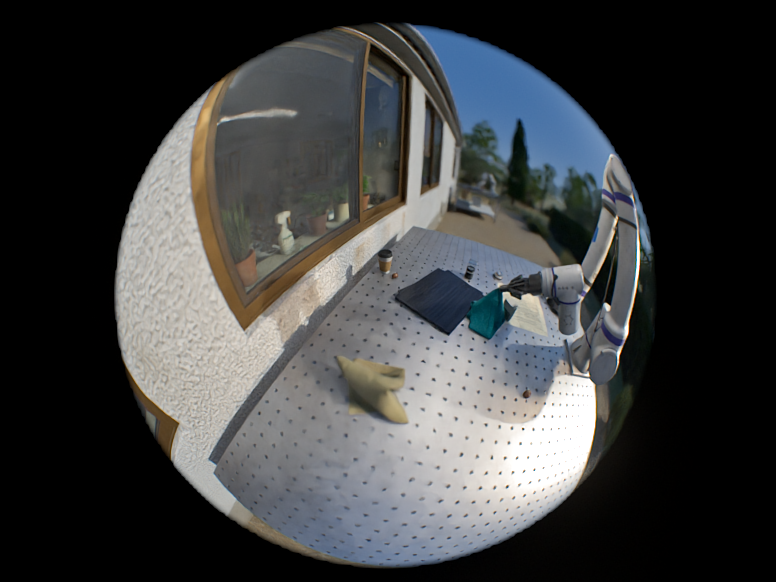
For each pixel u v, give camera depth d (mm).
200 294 278
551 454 217
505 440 331
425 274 928
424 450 350
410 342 623
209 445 220
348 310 728
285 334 639
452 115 1979
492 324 637
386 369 542
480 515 137
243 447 271
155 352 122
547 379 456
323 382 497
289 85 588
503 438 338
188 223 195
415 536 116
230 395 384
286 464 278
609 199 143
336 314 710
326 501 211
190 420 185
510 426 362
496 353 576
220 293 343
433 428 399
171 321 190
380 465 319
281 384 470
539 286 466
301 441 346
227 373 382
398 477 291
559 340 586
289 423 380
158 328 144
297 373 509
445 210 4668
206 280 291
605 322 247
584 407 287
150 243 94
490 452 313
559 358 514
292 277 621
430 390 490
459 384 499
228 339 386
